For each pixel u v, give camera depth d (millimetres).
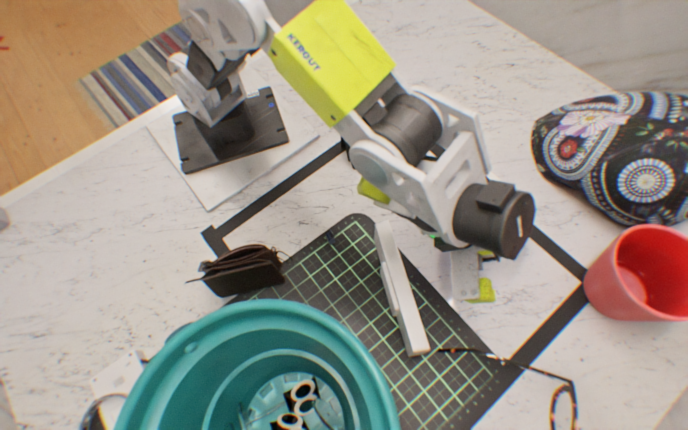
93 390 448
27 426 454
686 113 456
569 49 652
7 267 550
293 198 575
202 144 608
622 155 456
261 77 681
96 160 629
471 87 655
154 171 612
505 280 501
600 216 534
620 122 481
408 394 444
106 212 582
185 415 336
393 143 281
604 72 629
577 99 630
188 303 511
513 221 287
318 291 505
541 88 645
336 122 297
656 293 461
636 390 435
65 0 2111
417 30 727
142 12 2025
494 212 284
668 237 426
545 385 443
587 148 487
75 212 585
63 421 454
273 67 704
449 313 483
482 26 722
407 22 739
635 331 464
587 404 432
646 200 451
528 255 514
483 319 480
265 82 675
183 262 538
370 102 289
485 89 651
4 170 1596
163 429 309
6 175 1583
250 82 677
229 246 545
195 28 322
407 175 271
